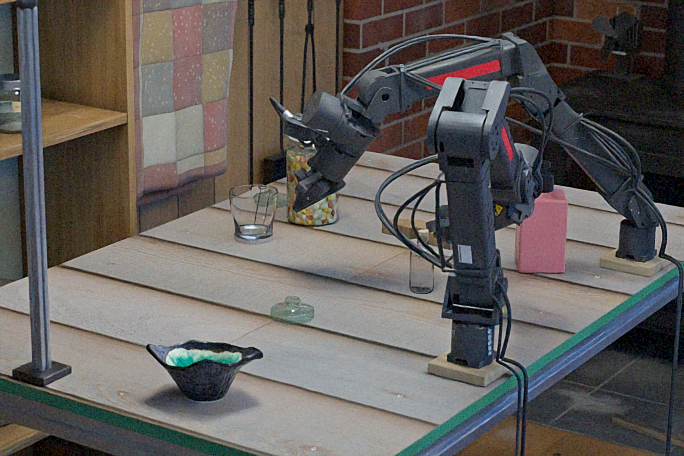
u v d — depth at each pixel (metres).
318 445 2.193
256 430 2.235
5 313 2.639
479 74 2.708
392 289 2.768
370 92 2.672
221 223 3.098
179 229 3.060
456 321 2.415
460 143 2.232
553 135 2.781
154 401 2.321
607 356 4.897
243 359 2.288
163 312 2.653
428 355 2.495
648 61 5.268
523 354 2.503
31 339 2.382
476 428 2.378
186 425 2.247
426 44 4.760
